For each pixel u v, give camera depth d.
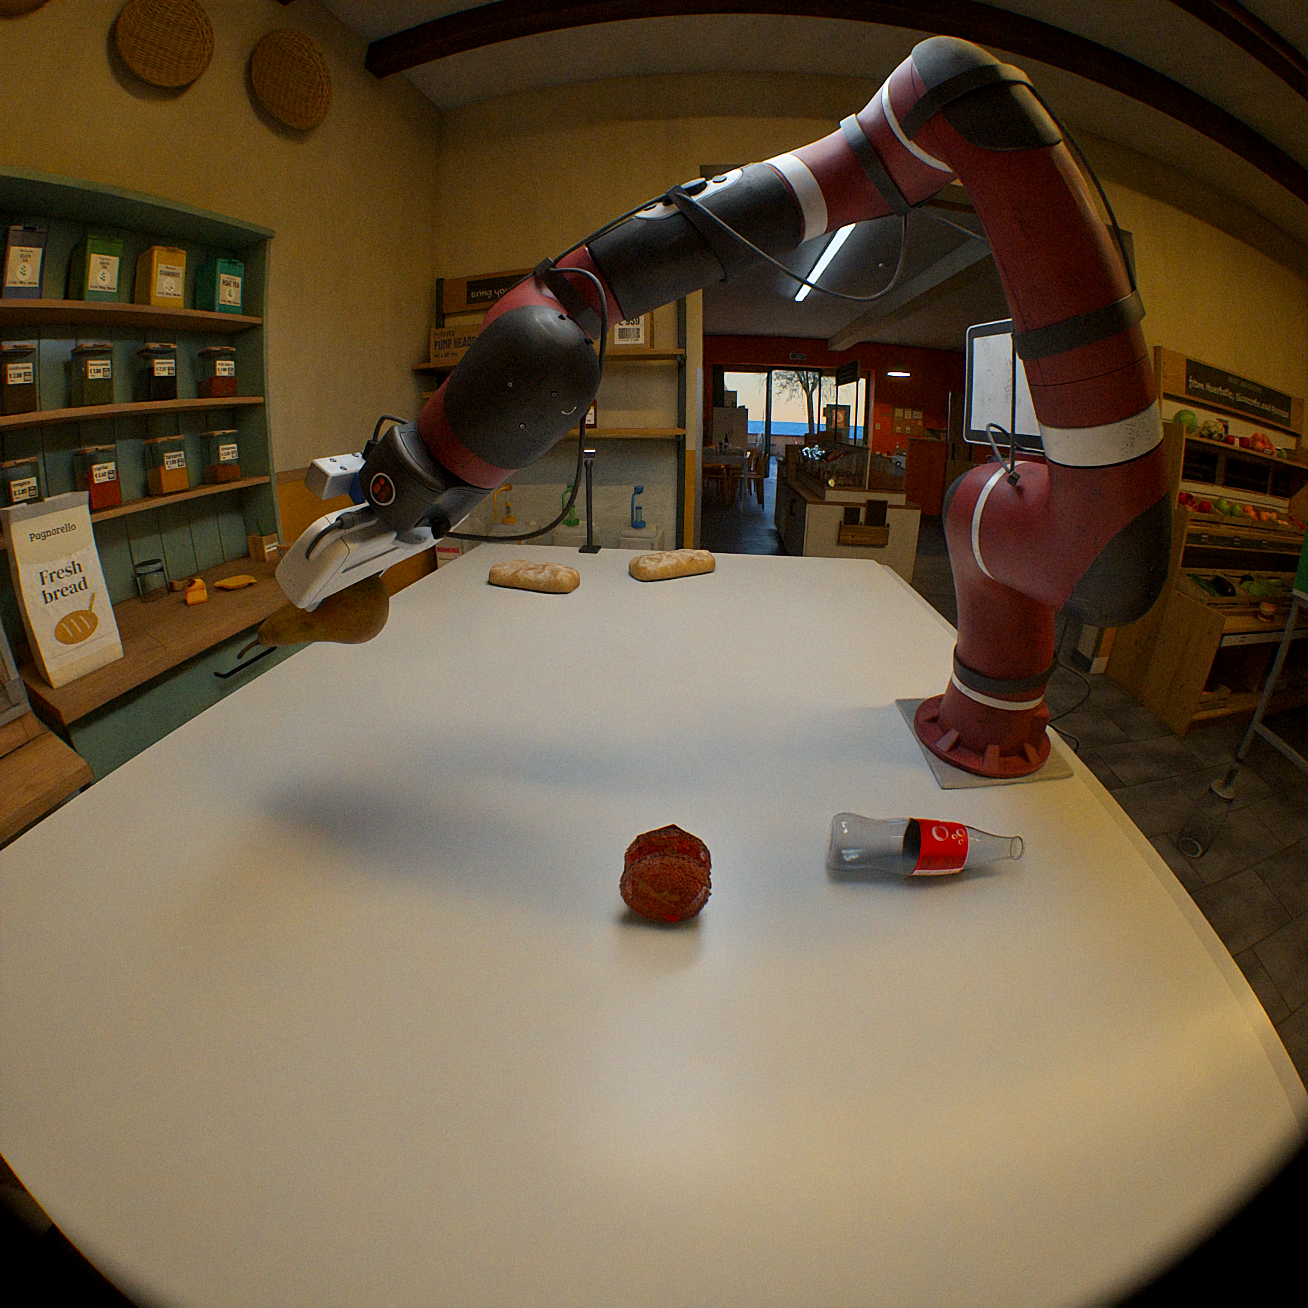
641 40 1.575
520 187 2.105
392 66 1.442
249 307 1.157
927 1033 0.228
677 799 0.534
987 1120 0.141
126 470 0.906
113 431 0.854
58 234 0.562
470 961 0.322
